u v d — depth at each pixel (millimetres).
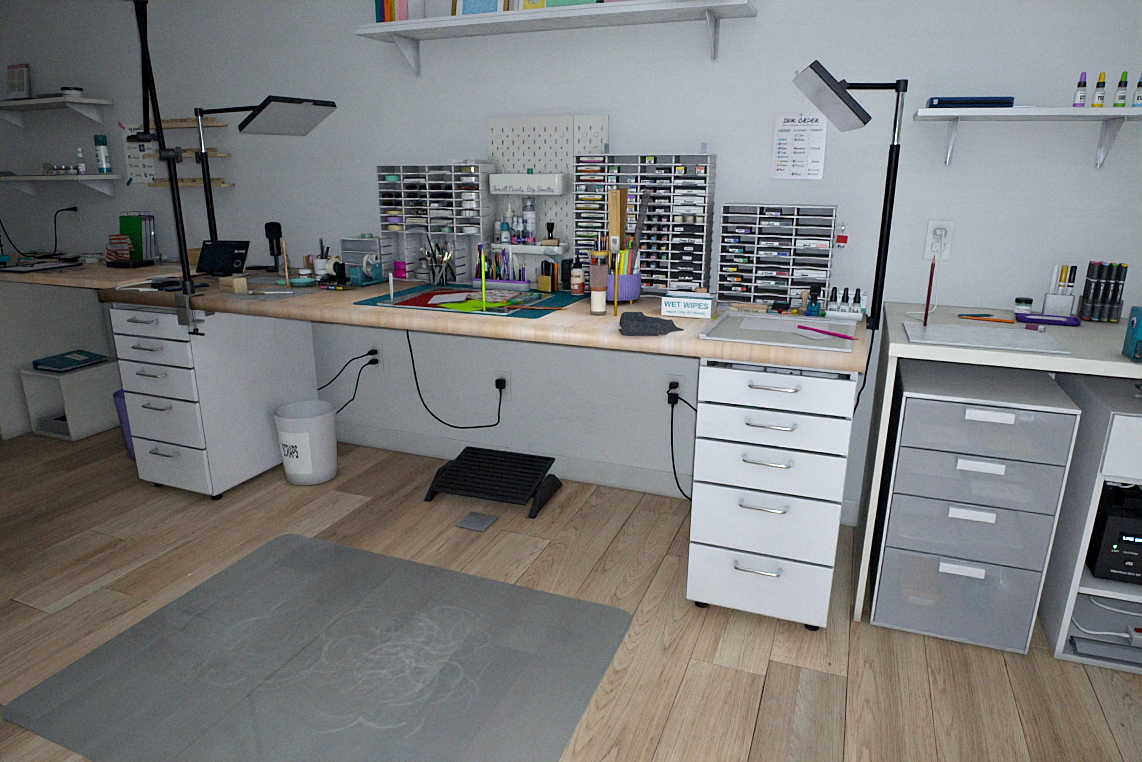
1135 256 1922
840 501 1696
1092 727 1507
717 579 1869
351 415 3091
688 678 1676
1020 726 1515
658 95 2279
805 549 1759
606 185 2253
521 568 2146
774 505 1759
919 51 1986
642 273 2285
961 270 2092
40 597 1965
